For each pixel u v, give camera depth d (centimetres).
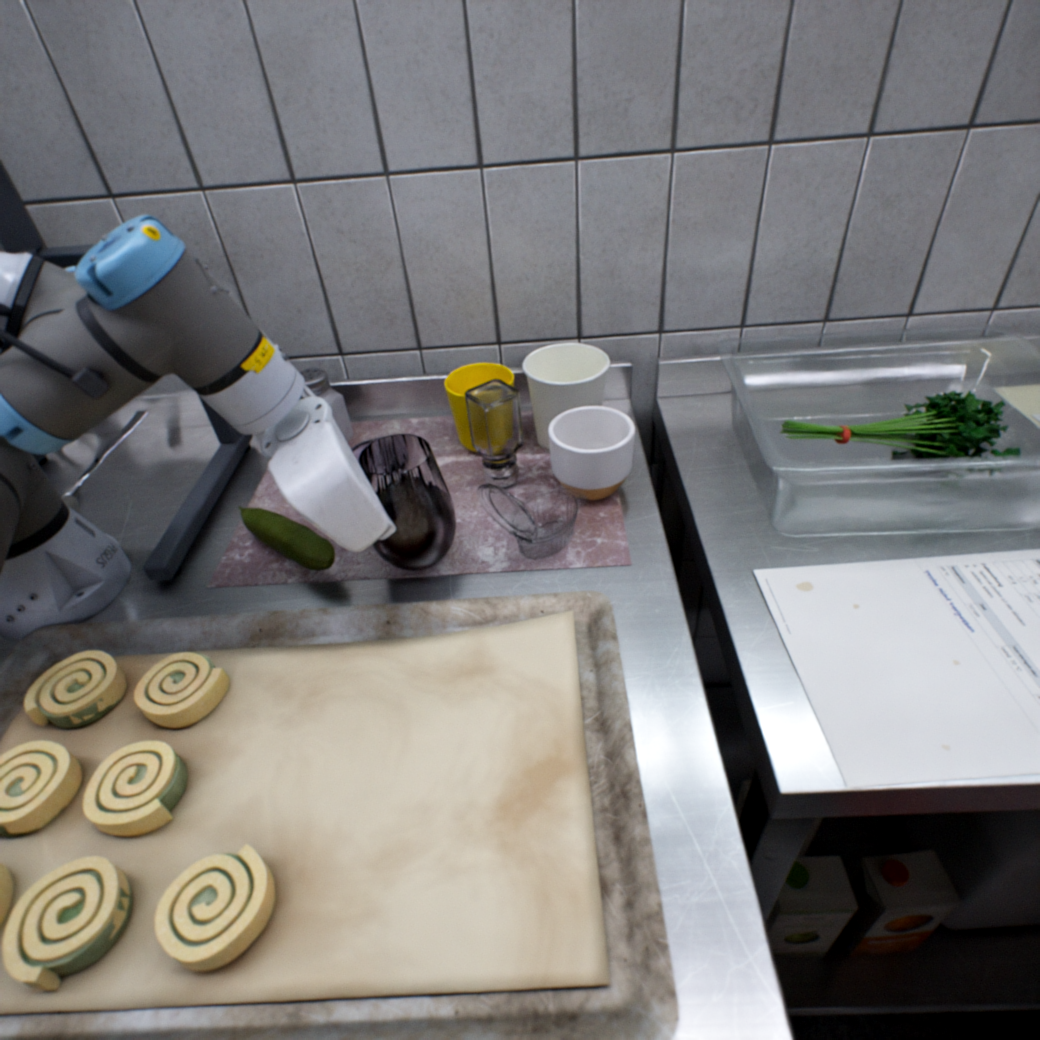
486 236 75.5
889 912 81.0
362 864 42.2
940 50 64.1
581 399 71.3
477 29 62.9
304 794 46.0
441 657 54.5
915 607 55.6
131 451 84.4
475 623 57.4
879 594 56.9
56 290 46.2
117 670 53.3
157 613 61.6
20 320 45.7
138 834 44.5
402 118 67.7
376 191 72.2
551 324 82.4
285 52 64.0
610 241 75.8
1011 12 62.3
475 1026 35.1
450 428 82.9
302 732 50.1
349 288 79.3
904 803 45.4
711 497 68.9
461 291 79.6
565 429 70.5
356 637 57.4
